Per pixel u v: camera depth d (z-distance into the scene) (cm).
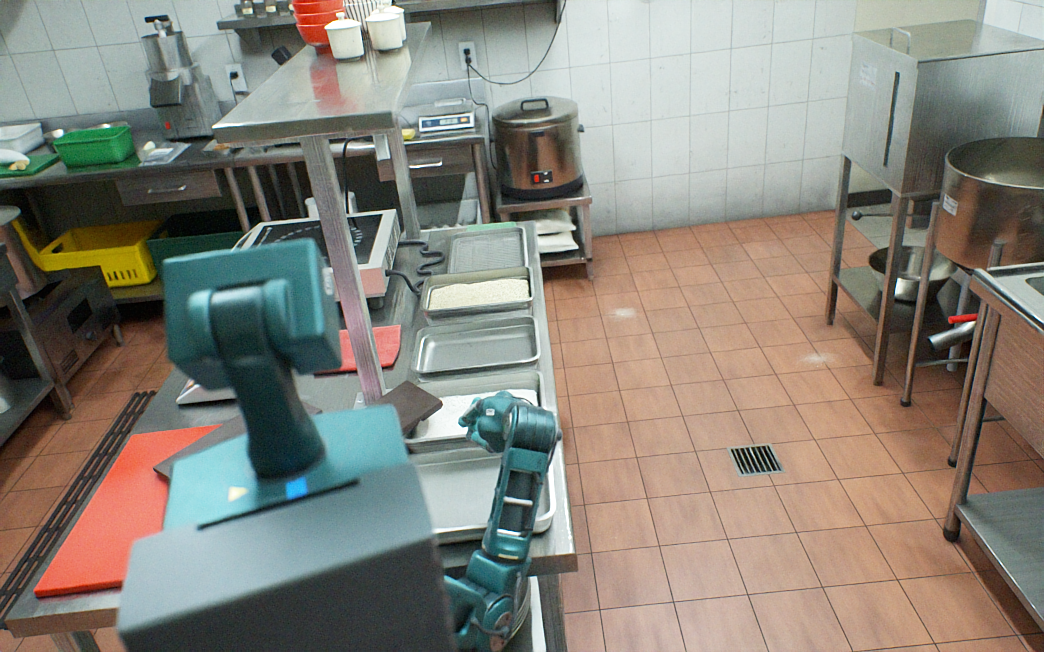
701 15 380.3
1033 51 233.6
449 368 164.5
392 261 212.0
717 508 240.5
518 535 109.6
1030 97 240.1
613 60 387.7
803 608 206.6
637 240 421.3
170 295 63.5
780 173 420.1
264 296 61.5
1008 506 212.3
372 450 69.5
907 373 270.3
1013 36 246.0
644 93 396.0
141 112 386.6
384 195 413.8
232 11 368.8
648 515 240.4
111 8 365.8
